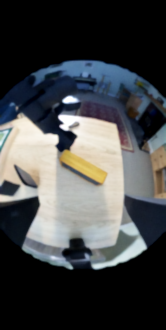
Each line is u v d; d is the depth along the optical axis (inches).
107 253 10.49
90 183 11.71
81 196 10.89
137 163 49.78
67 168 11.38
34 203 2.20
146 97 41.46
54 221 8.98
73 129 14.85
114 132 16.17
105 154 13.76
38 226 8.11
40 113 4.53
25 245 5.22
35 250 5.44
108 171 12.74
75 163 9.54
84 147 13.68
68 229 8.80
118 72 38.97
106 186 11.84
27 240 8.14
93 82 72.51
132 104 63.45
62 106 6.36
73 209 10.08
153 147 51.43
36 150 12.35
